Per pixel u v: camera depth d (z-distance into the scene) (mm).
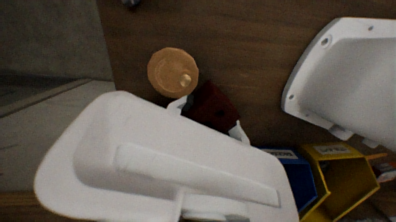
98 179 55
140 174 70
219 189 90
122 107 85
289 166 272
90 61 932
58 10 776
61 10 778
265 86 188
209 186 87
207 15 137
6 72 902
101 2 123
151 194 59
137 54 149
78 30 835
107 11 127
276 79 184
